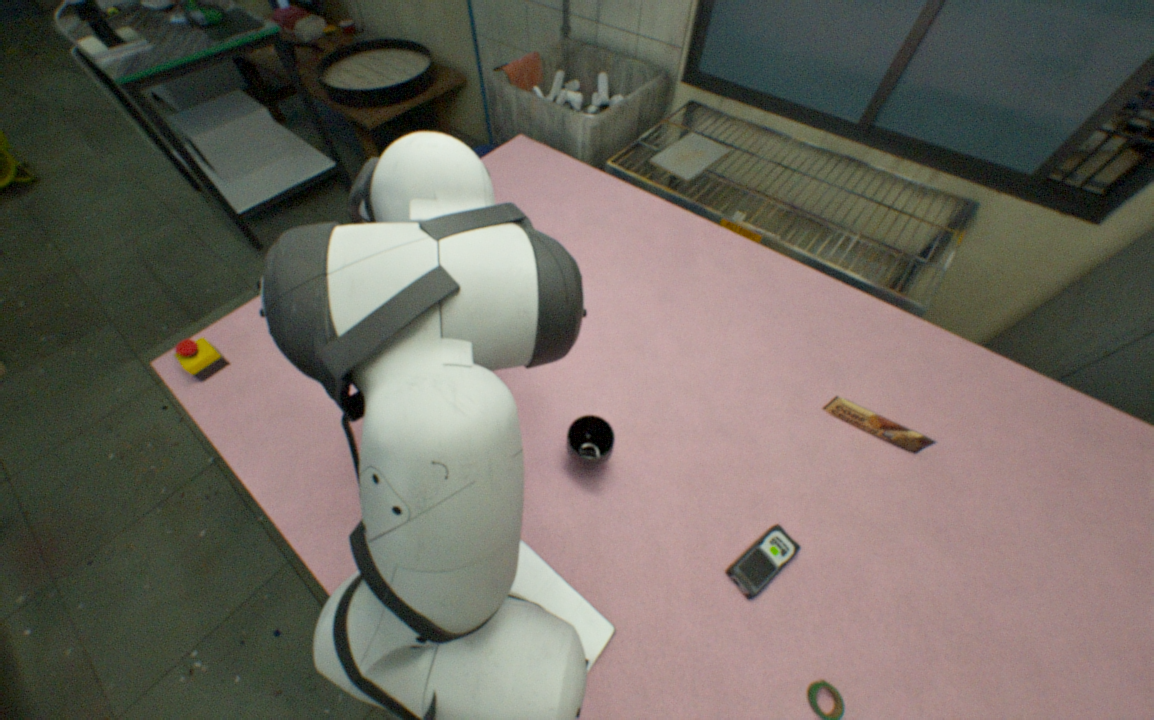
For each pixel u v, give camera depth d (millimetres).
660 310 1060
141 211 2505
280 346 254
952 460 839
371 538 257
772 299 1076
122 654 1306
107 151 2868
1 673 1284
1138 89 990
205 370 948
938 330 1015
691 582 726
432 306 256
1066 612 695
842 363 967
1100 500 793
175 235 2383
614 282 1115
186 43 1750
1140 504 788
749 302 1071
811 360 973
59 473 1627
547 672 342
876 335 1009
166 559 1454
